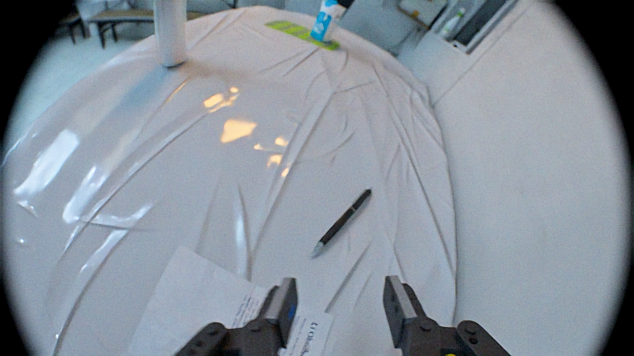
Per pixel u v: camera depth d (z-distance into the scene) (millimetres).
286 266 199
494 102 302
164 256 157
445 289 251
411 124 439
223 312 158
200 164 207
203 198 194
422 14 823
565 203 129
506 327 155
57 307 79
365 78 468
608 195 66
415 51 1049
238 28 391
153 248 155
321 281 205
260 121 265
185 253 165
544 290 127
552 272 125
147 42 243
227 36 353
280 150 255
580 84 89
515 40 225
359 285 218
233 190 210
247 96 279
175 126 213
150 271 145
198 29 324
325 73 396
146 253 150
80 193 132
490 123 307
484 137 319
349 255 229
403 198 305
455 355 52
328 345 178
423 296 239
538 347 100
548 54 140
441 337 59
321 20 435
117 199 153
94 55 902
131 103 198
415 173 347
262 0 980
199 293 156
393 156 342
